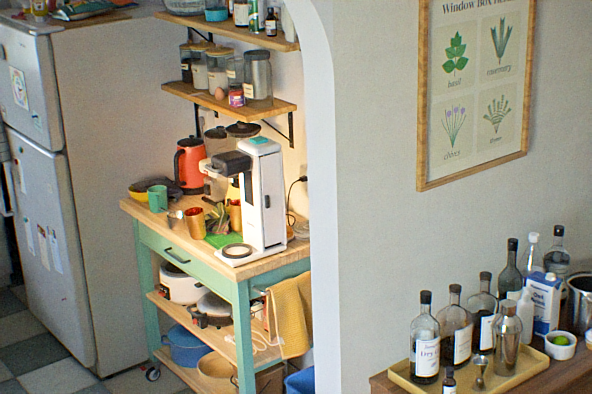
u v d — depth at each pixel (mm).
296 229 3372
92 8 3595
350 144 2201
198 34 3863
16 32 3578
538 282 2595
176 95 3665
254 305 3475
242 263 3139
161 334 4219
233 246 3232
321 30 2056
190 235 3359
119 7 3869
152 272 3890
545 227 2833
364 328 2435
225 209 3575
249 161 3040
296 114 3417
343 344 2402
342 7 2059
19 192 4124
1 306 4815
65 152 3673
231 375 3796
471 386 2418
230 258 3143
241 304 3213
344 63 2112
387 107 2243
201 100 3502
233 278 3118
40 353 4353
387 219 2364
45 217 3902
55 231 3839
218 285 3302
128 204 3725
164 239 3587
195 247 3308
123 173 3838
